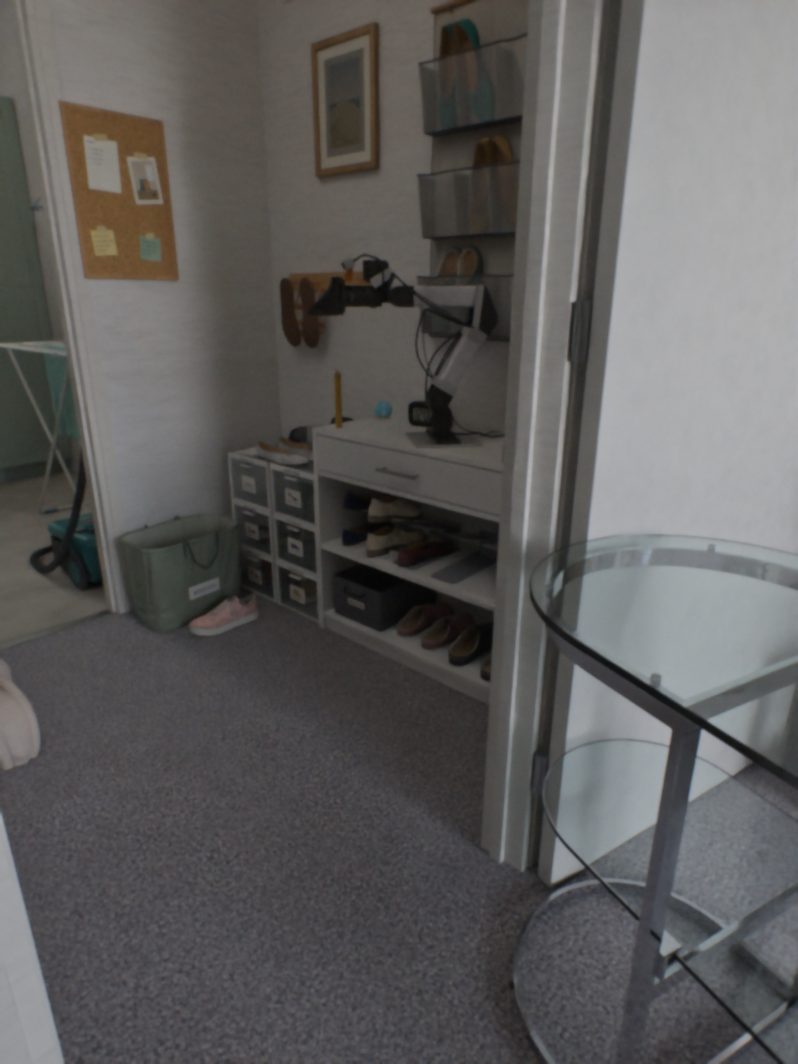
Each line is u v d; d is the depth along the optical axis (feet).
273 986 3.887
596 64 3.056
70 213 6.880
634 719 4.454
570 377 3.547
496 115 5.990
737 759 5.535
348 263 5.825
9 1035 1.948
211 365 8.524
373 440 6.652
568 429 3.645
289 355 9.062
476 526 7.542
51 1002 3.793
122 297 7.501
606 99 3.143
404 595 7.635
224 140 7.960
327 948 4.115
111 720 6.293
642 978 2.680
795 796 5.385
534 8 3.133
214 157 7.917
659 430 3.706
